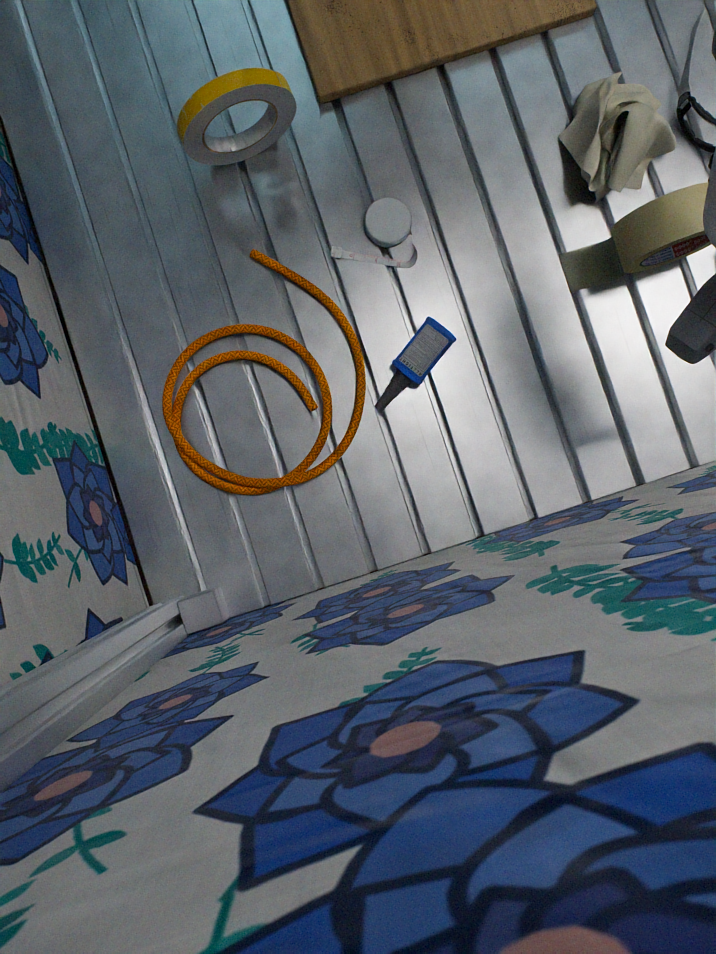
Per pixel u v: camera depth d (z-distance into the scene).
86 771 0.318
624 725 0.189
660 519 0.485
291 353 0.729
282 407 0.727
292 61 0.739
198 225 0.735
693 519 0.446
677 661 0.222
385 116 0.736
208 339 0.721
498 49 0.737
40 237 0.736
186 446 0.709
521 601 0.374
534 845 0.147
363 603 0.540
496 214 0.731
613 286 0.727
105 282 0.746
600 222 0.729
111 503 0.709
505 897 0.134
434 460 0.723
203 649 0.571
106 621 0.604
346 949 0.133
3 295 0.610
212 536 0.723
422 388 0.726
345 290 0.731
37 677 0.407
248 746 0.278
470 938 0.125
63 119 0.740
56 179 0.738
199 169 0.736
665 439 0.721
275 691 0.353
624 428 0.725
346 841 0.175
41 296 0.701
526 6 0.724
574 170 0.731
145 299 0.732
